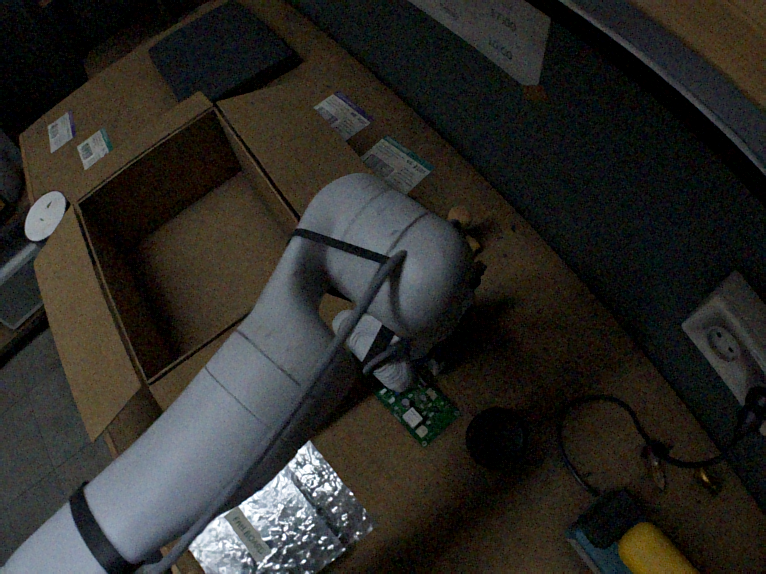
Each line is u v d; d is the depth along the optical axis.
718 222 0.391
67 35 1.253
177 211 0.756
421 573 0.534
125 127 0.866
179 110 0.687
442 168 0.761
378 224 0.276
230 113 0.641
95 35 1.368
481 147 0.709
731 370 0.399
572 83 0.465
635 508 0.460
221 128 0.690
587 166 0.526
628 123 0.429
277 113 0.659
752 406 0.360
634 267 0.551
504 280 0.679
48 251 0.607
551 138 0.554
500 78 0.566
